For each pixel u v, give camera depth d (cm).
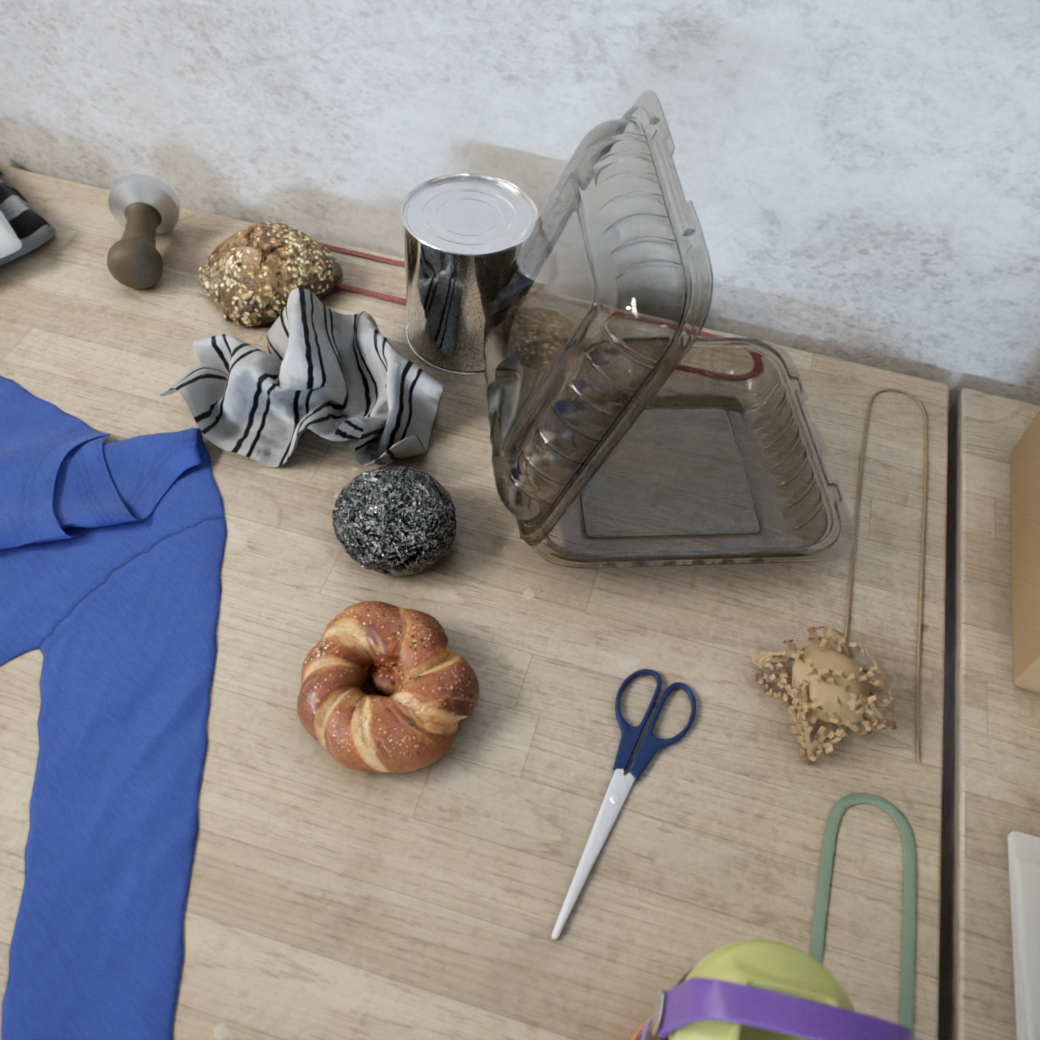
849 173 71.8
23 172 91.5
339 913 51.8
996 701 62.3
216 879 52.5
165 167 89.5
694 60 68.7
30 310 79.7
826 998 34.4
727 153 73.3
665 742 58.7
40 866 52.2
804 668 59.1
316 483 70.1
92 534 65.9
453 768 57.3
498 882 53.3
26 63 85.0
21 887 51.7
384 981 49.9
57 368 75.7
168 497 68.2
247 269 79.4
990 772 59.2
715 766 58.3
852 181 72.2
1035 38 61.7
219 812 54.8
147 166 90.0
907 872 54.9
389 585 65.0
